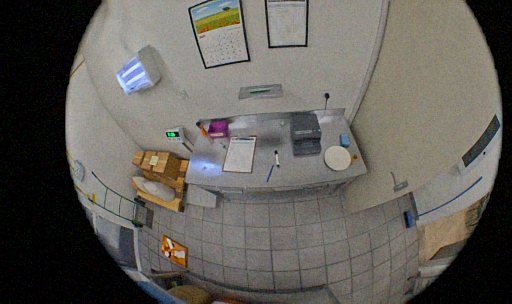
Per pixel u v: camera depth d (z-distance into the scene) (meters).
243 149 0.981
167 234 0.933
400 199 1.225
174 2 0.374
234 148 0.988
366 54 0.755
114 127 0.907
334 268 0.802
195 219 1.208
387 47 0.625
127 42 0.389
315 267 0.850
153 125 1.121
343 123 1.124
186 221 1.160
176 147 1.488
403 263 0.498
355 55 0.768
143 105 0.885
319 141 0.944
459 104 0.193
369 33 0.634
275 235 1.165
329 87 0.974
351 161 0.868
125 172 1.012
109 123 0.792
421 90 0.428
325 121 1.147
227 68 0.798
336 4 0.519
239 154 0.952
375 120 0.899
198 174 0.835
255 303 0.403
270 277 0.775
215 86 0.890
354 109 1.150
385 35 0.603
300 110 1.141
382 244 0.869
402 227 0.931
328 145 0.984
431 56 0.305
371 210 1.237
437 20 0.168
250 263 0.900
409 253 0.575
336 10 0.548
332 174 0.828
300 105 1.098
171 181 1.405
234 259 0.915
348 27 0.623
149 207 1.131
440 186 0.685
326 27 0.635
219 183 0.801
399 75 0.582
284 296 0.508
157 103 0.908
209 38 0.617
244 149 0.981
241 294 0.488
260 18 0.584
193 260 0.777
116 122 0.958
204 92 0.915
